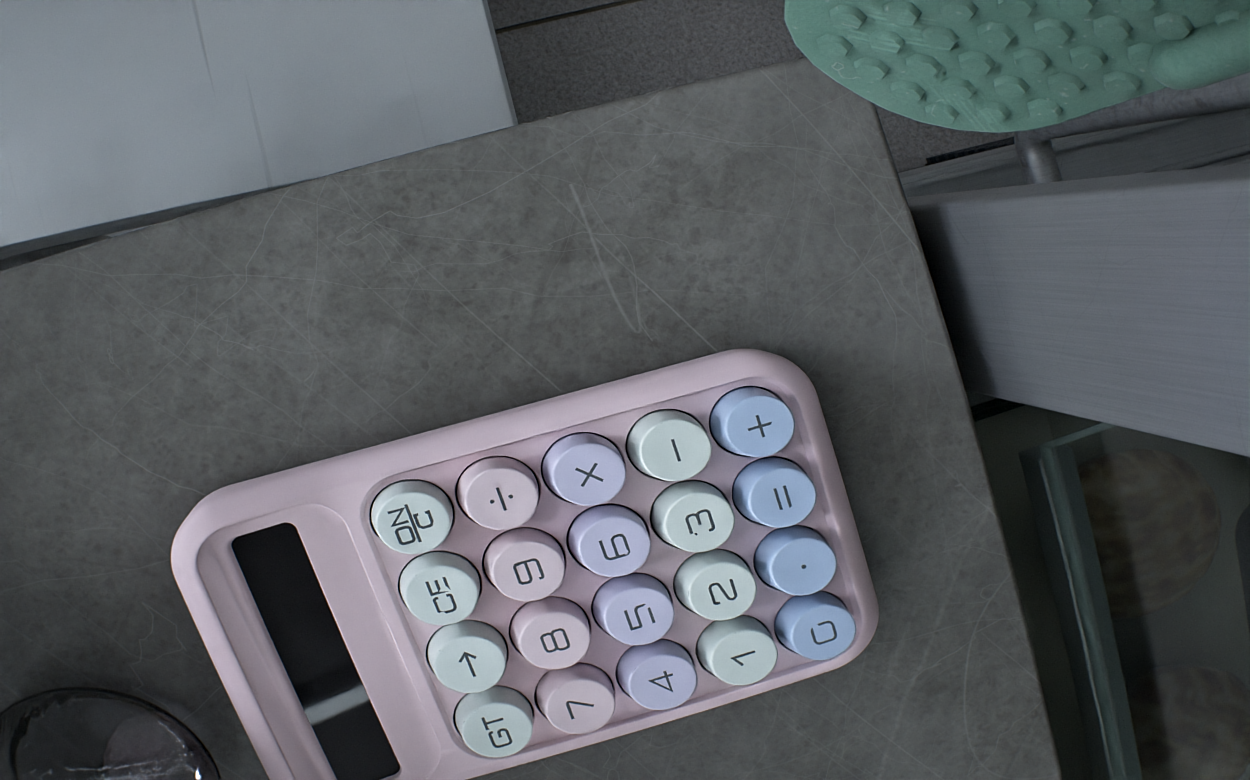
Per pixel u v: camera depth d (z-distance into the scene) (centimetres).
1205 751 54.3
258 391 28.1
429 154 28.2
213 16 31.3
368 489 27.1
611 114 28.8
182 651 28.5
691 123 29.1
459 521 27.8
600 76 118.8
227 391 28.0
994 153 55.5
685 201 29.3
